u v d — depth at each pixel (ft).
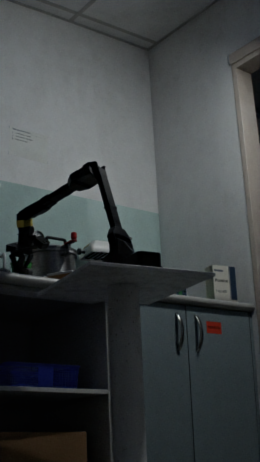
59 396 8.659
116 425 7.083
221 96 11.597
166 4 12.090
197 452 9.039
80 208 11.467
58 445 8.193
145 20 12.529
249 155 10.971
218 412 9.438
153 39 13.125
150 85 13.253
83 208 11.503
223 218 11.136
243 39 11.360
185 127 12.234
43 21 12.111
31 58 11.730
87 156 11.874
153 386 8.911
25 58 11.654
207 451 9.142
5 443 7.842
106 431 8.471
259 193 10.863
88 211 11.547
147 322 9.135
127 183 12.241
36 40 11.901
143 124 12.861
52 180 11.311
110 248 7.669
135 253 7.176
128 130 12.598
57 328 9.717
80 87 12.201
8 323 10.120
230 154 11.223
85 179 8.208
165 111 12.760
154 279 7.378
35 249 9.559
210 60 11.956
